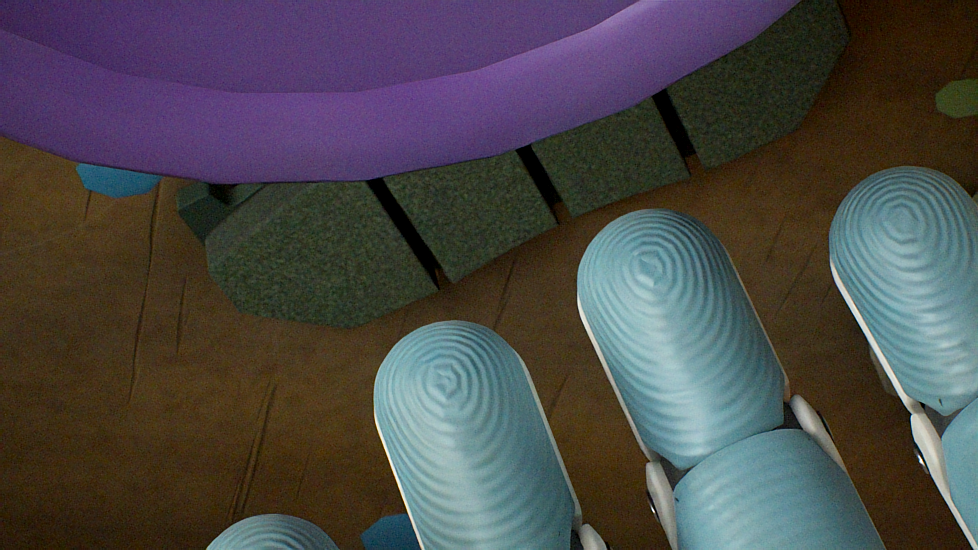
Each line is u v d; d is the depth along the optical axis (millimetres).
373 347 280
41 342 267
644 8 147
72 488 289
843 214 164
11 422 277
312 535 144
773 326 294
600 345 169
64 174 247
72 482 288
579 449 305
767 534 156
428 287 260
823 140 269
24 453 282
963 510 155
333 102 147
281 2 140
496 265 274
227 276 252
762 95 248
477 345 160
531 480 157
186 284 265
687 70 150
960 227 160
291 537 143
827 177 274
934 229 159
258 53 143
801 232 281
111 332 268
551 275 277
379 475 300
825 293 291
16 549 296
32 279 258
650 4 146
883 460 323
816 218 279
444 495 157
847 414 312
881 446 320
